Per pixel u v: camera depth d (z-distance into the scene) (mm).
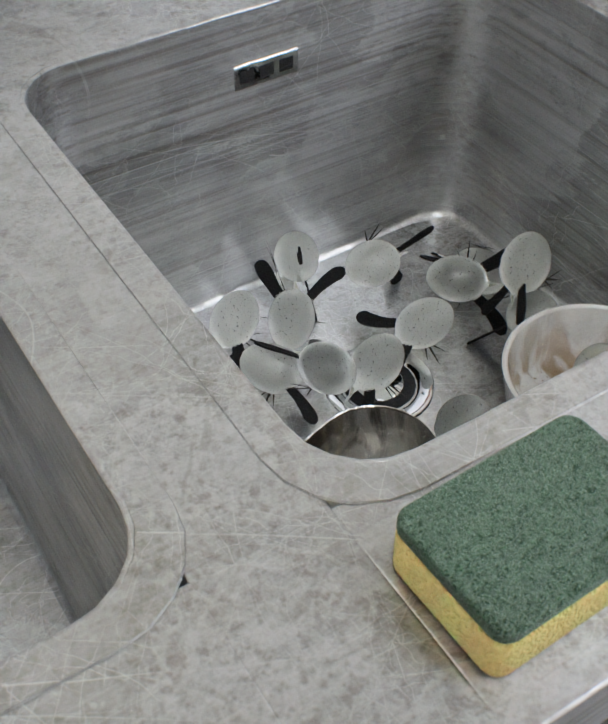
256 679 383
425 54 865
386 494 440
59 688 381
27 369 510
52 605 686
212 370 492
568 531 389
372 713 373
